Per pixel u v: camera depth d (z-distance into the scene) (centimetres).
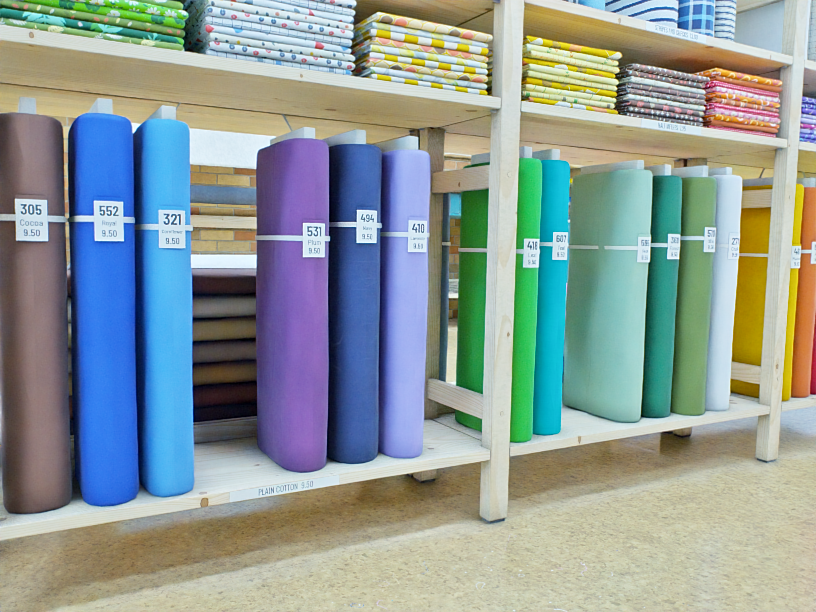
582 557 126.0
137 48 100.9
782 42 176.6
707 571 121.4
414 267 128.6
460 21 145.5
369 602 108.8
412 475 167.2
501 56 132.3
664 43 158.4
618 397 161.8
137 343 115.3
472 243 151.7
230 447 136.9
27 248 98.7
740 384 195.4
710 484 166.3
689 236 166.9
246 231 444.5
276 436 126.3
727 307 172.6
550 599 110.8
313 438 122.3
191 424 111.7
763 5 183.1
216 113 143.5
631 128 152.1
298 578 116.1
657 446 197.3
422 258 129.4
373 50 120.9
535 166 139.1
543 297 147.1
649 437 206.5
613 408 162.8
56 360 102.5
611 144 176.3
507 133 133.8
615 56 145.7
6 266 98.9
